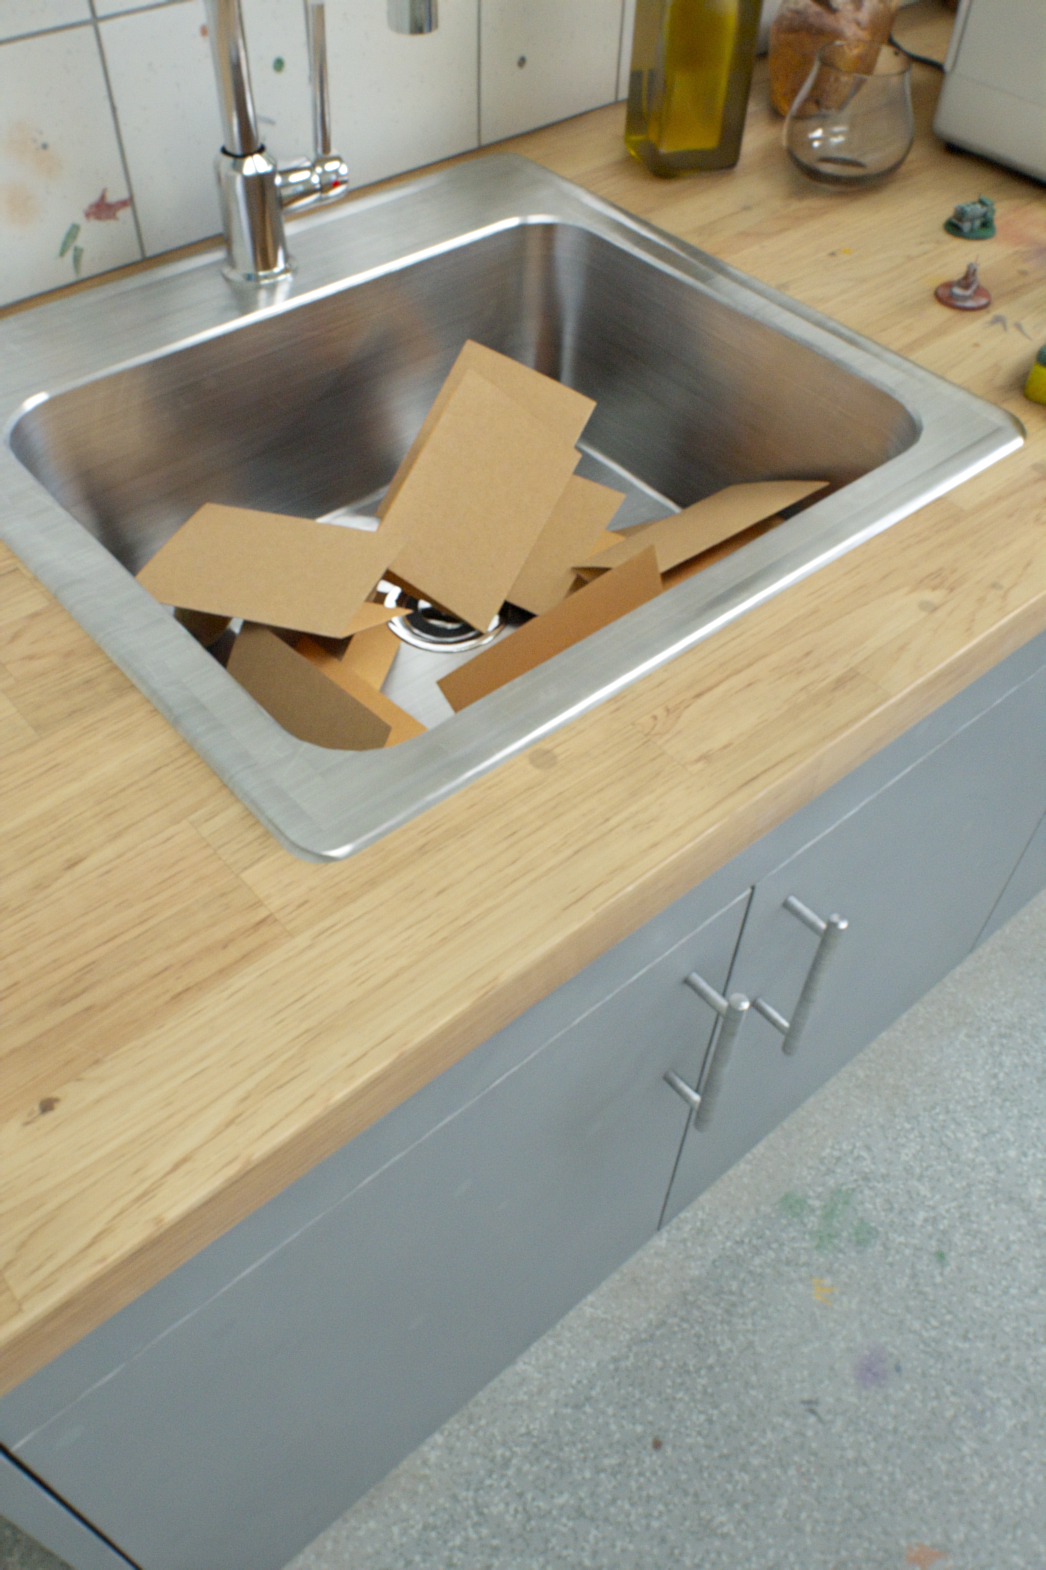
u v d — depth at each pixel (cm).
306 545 79.7
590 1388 125.0
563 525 89.7
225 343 83.5
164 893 53.2
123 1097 47.1
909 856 97.8
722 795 57.5
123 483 84.2
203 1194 44.8
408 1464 120.1
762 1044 102.7
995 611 66.3
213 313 83.9
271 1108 46.9
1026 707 94.3
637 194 97.5
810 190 98.6
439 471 86.1
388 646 88.2
